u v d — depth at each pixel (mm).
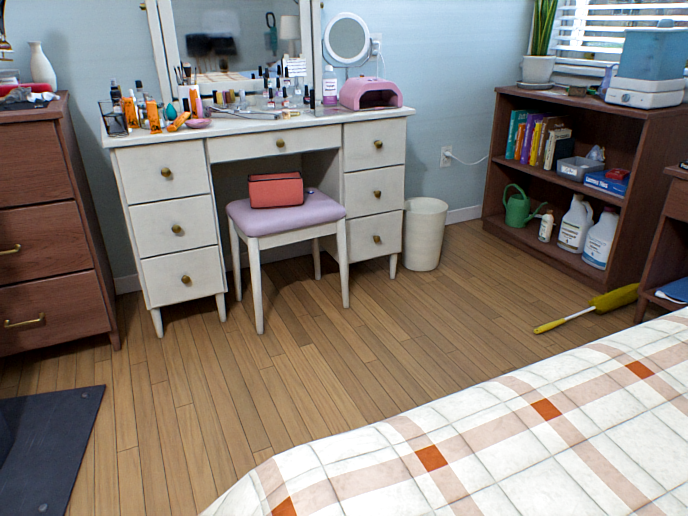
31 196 1412
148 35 1779
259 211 1758
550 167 2271
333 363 1687
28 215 1429
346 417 1461
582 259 2192
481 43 2386
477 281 2183
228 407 1505
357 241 1997
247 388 1581
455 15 2266
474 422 646
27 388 1595
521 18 2424
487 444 616
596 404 676
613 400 683
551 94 2099
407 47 2230
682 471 591
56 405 1506
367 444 612
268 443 1376
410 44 2230
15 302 1513
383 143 1859
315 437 1394
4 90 1497
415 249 2219
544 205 2614
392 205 1997
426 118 2429
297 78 1895
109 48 1745
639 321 1861
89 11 1676
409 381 1599
